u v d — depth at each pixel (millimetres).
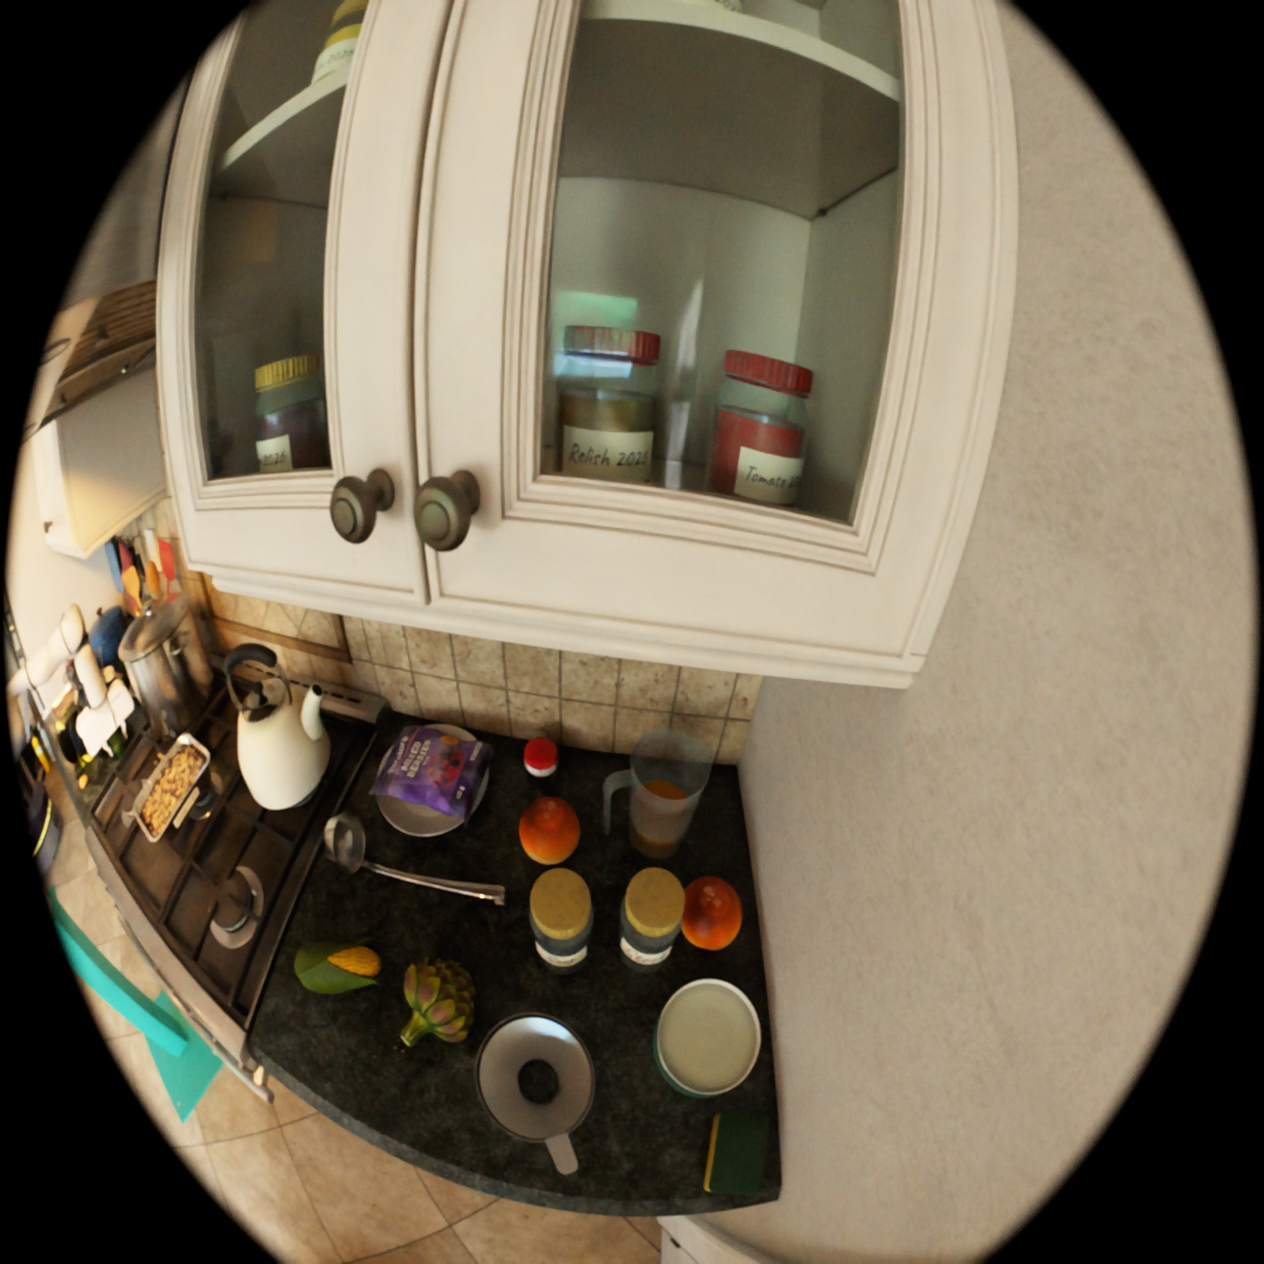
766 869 550
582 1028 406
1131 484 82
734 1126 293
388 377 185
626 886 574
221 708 641
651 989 456
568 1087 325
